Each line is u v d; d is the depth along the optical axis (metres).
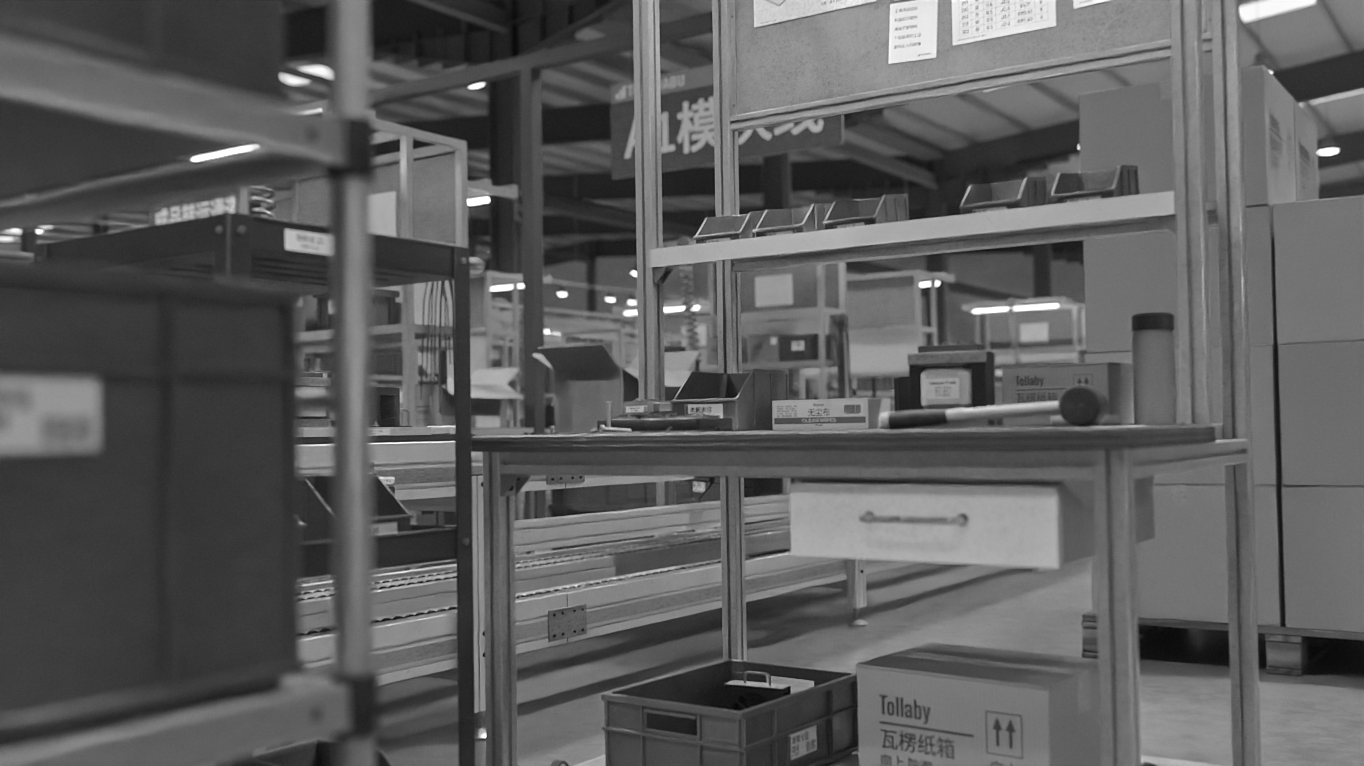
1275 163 4.001
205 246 1.730
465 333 2.055
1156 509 4.048
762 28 2.853
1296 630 3.808
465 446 2.048
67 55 0.753
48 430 0.762
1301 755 2.910
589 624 3.606
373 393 3.177
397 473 3.030
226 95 0.842
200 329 0.851
